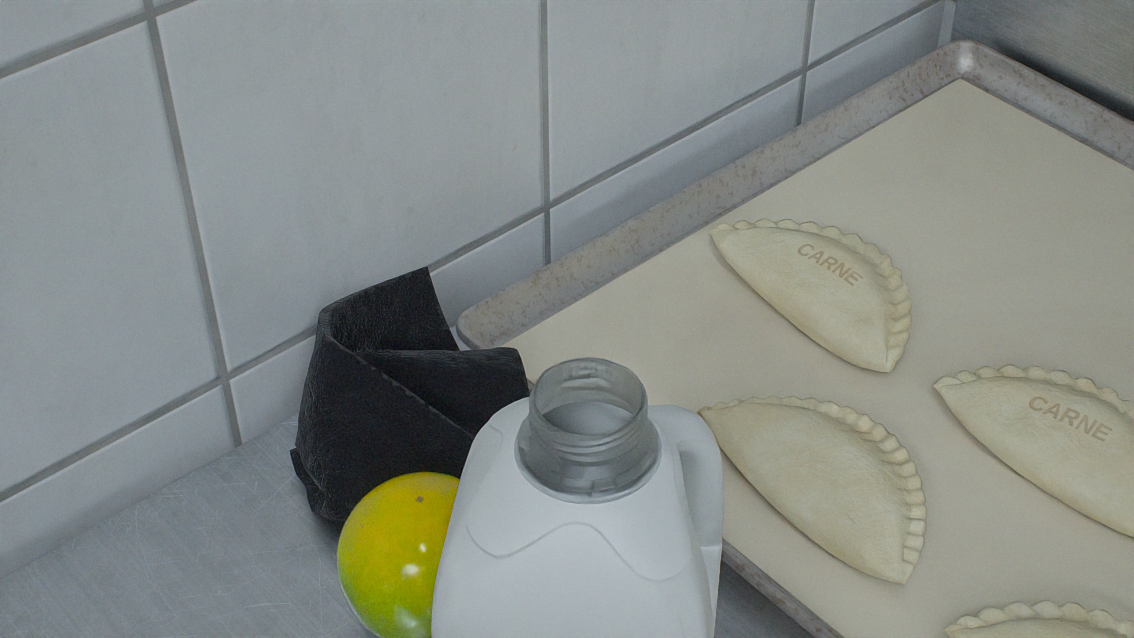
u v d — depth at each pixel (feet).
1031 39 3.160
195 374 2.481
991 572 2.313
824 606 2.269
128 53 2.097
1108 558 2.331
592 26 2.675
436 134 2.561
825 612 2.262
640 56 2.800
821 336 2.626
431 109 2.524
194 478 2.465
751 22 2.963
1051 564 2.323
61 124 2.085
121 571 2.333
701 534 1.761
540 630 1.545
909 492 2.345
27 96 2.030
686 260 2.824
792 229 2.779
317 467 2.352
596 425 1.670
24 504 2.386
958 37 3.304
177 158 2.240
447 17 2.444
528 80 2.639
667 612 1.524
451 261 2.748
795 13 3.041
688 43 2.871
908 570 2.250
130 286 2.304
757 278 2.716
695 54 2.901
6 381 2.244
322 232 2.505
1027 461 2.405
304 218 2.463
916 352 2.650
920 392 2.582
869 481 2.316
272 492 2.443
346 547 2.135
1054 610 2.186
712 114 3.032
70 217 2.171
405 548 2.084
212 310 2.435
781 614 2.273
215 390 2.529
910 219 2.906
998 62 3.204
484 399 2.476
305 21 2.265
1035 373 2.530
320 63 2.323
